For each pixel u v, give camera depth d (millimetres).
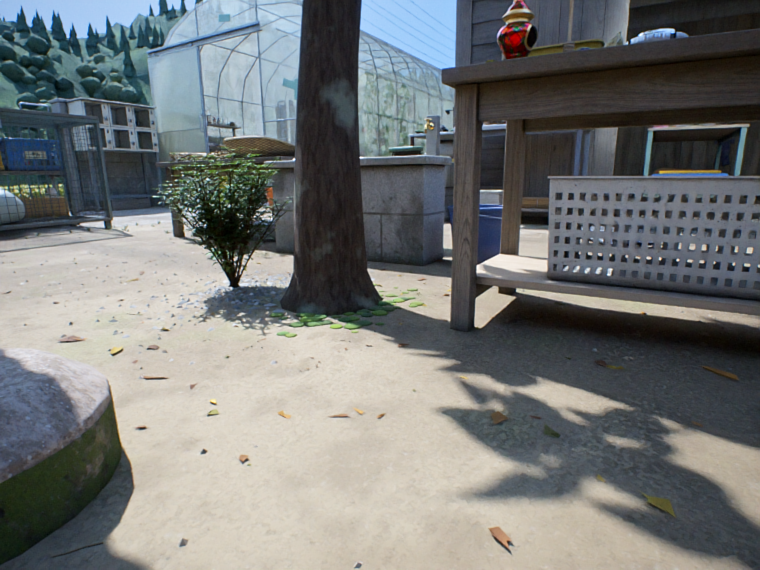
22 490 404
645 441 579
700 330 995
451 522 447
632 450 561
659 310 1148
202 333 1012
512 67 810
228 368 822
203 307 1211
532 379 765
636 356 856
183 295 1350
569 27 789
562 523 443
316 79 1097
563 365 820
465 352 887
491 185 3821
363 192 1821
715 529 430
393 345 928
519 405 678
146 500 481
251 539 428
